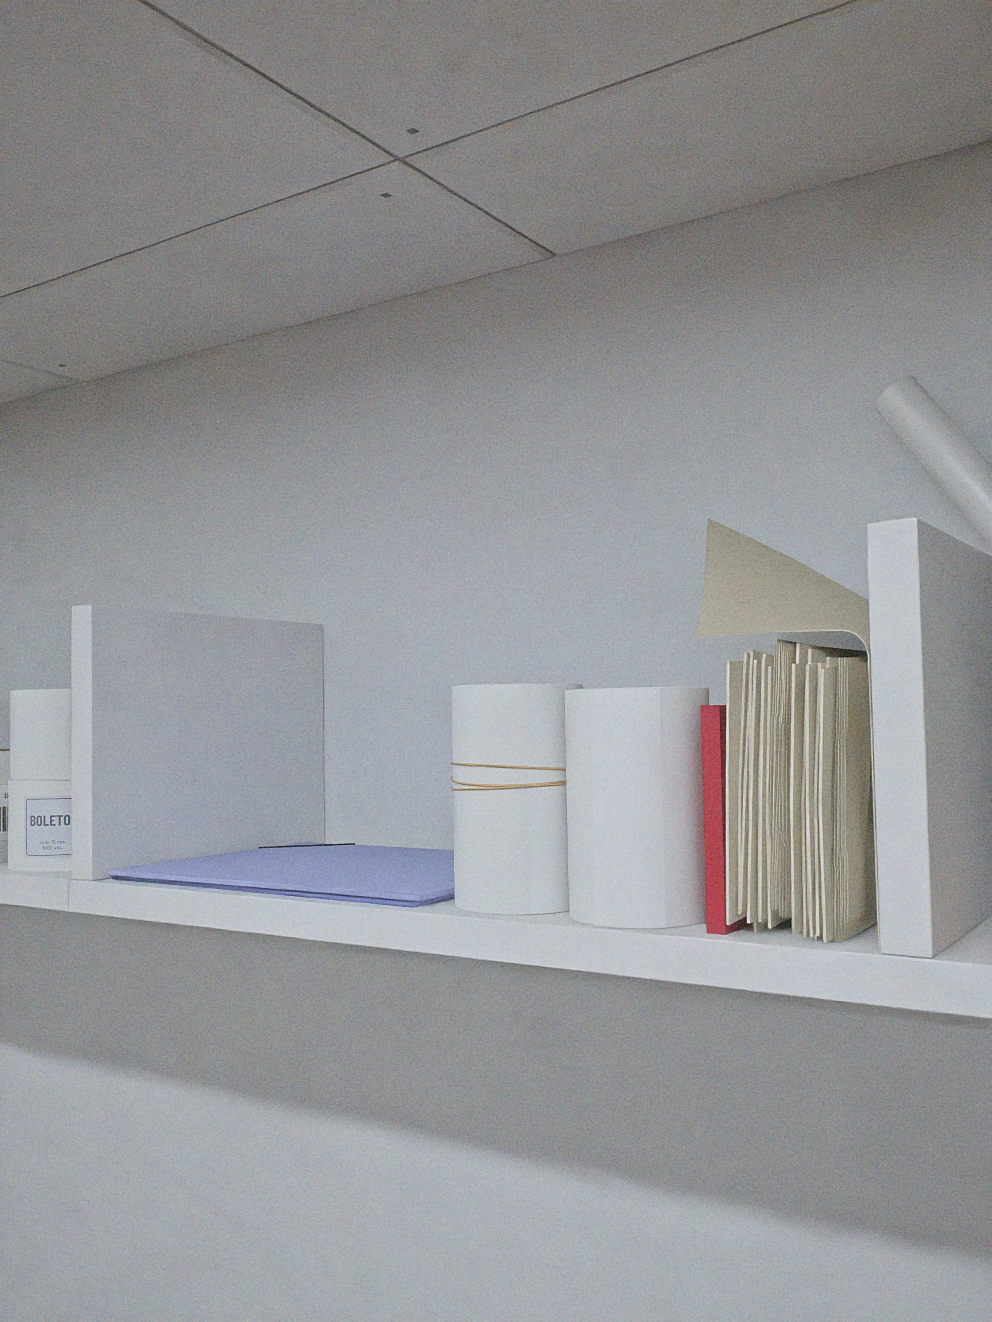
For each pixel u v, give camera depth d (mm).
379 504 1109
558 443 1003
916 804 574
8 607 1419
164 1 641
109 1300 1281
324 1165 1120
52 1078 1346
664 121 780
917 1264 822
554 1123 985
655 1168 933
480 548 1044
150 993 1260
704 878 681
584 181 865
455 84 730
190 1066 1224
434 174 849
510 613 1025
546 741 725
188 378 1258
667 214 924
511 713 724
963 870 628
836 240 877
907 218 849
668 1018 931
